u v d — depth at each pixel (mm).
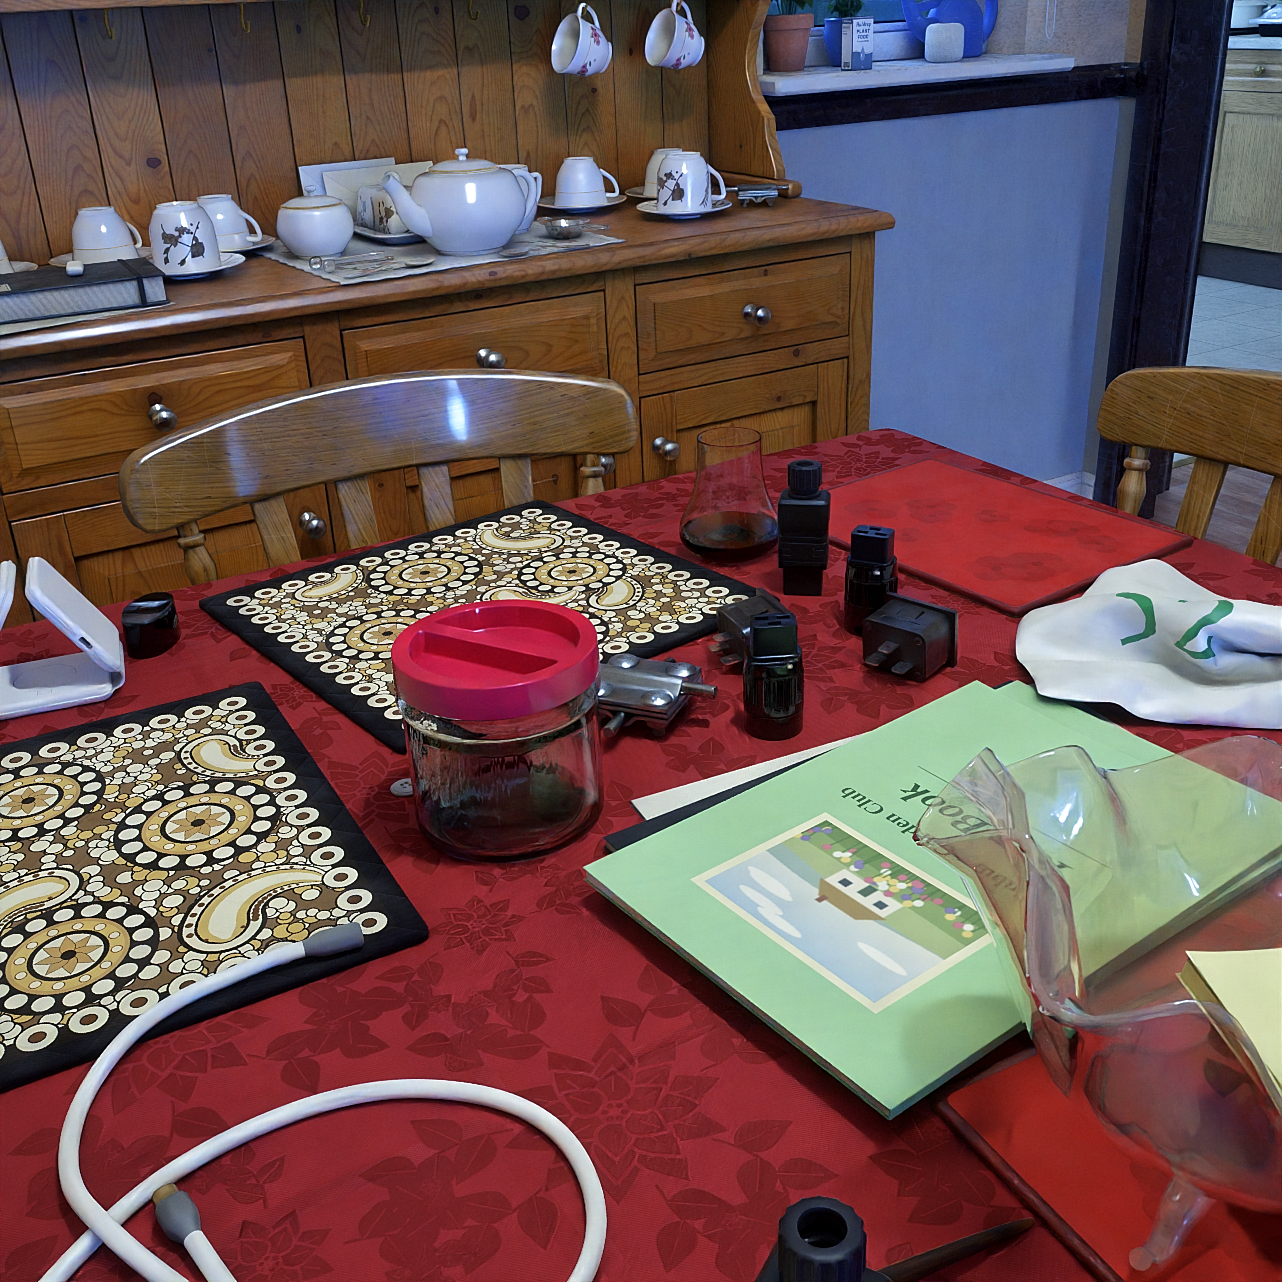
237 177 1976
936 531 1119
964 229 2742
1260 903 670
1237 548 2999
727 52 2233
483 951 660
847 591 954
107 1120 569
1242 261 5448
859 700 875
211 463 1200
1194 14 2689
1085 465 3164
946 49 2484
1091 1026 590
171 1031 616
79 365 1561
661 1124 555
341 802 780
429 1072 587
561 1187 528
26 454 1561
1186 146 2807
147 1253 494
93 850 746
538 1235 508
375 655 954
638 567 1080
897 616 898
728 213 2073
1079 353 3035
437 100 2082
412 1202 524
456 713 680
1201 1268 479
